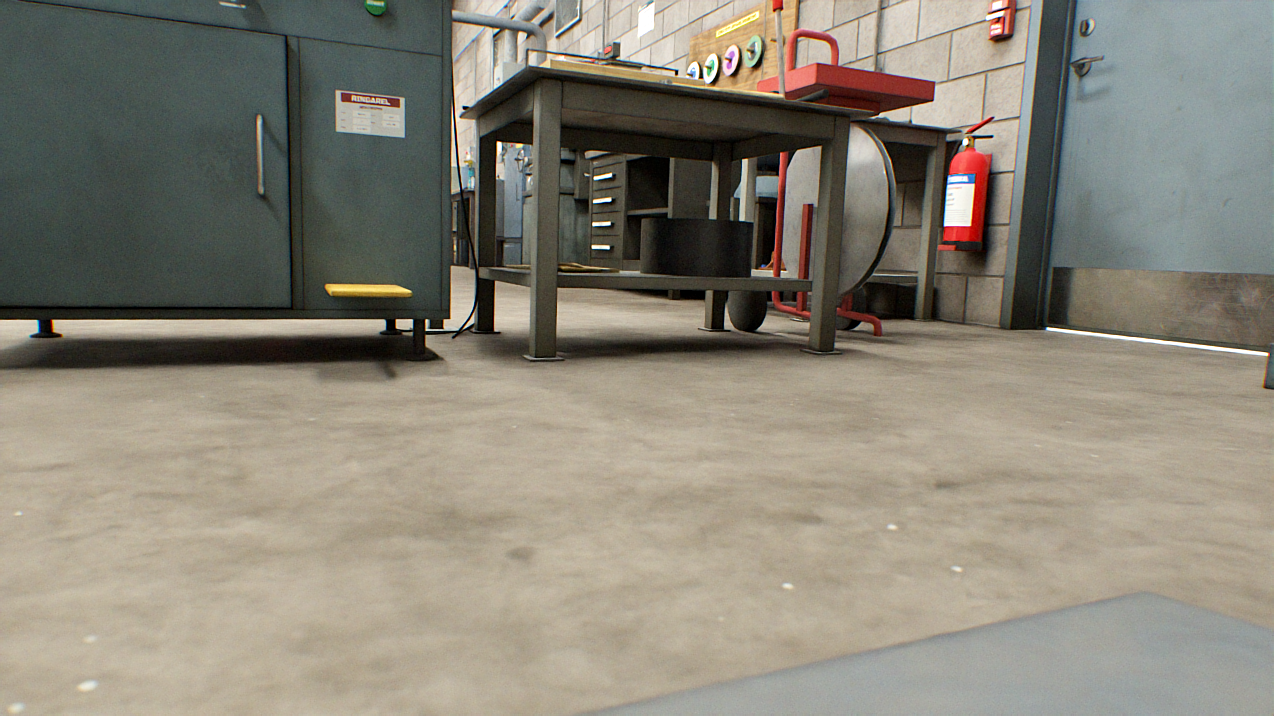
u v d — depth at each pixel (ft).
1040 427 3.970
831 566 2.070
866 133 7.644
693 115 5.917
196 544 2.063
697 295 15.735
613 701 1.412
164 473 2.669
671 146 8.069
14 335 6.031
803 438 3.535
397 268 5.294
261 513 2.314
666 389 4.684
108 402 3.759
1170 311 8.699
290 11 4.832
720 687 1.449
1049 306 10.078
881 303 12.181
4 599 1.717
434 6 5.164
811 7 13.637
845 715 1.343
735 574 1.996
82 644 1.541
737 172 13.942
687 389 4.711
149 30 4.506
